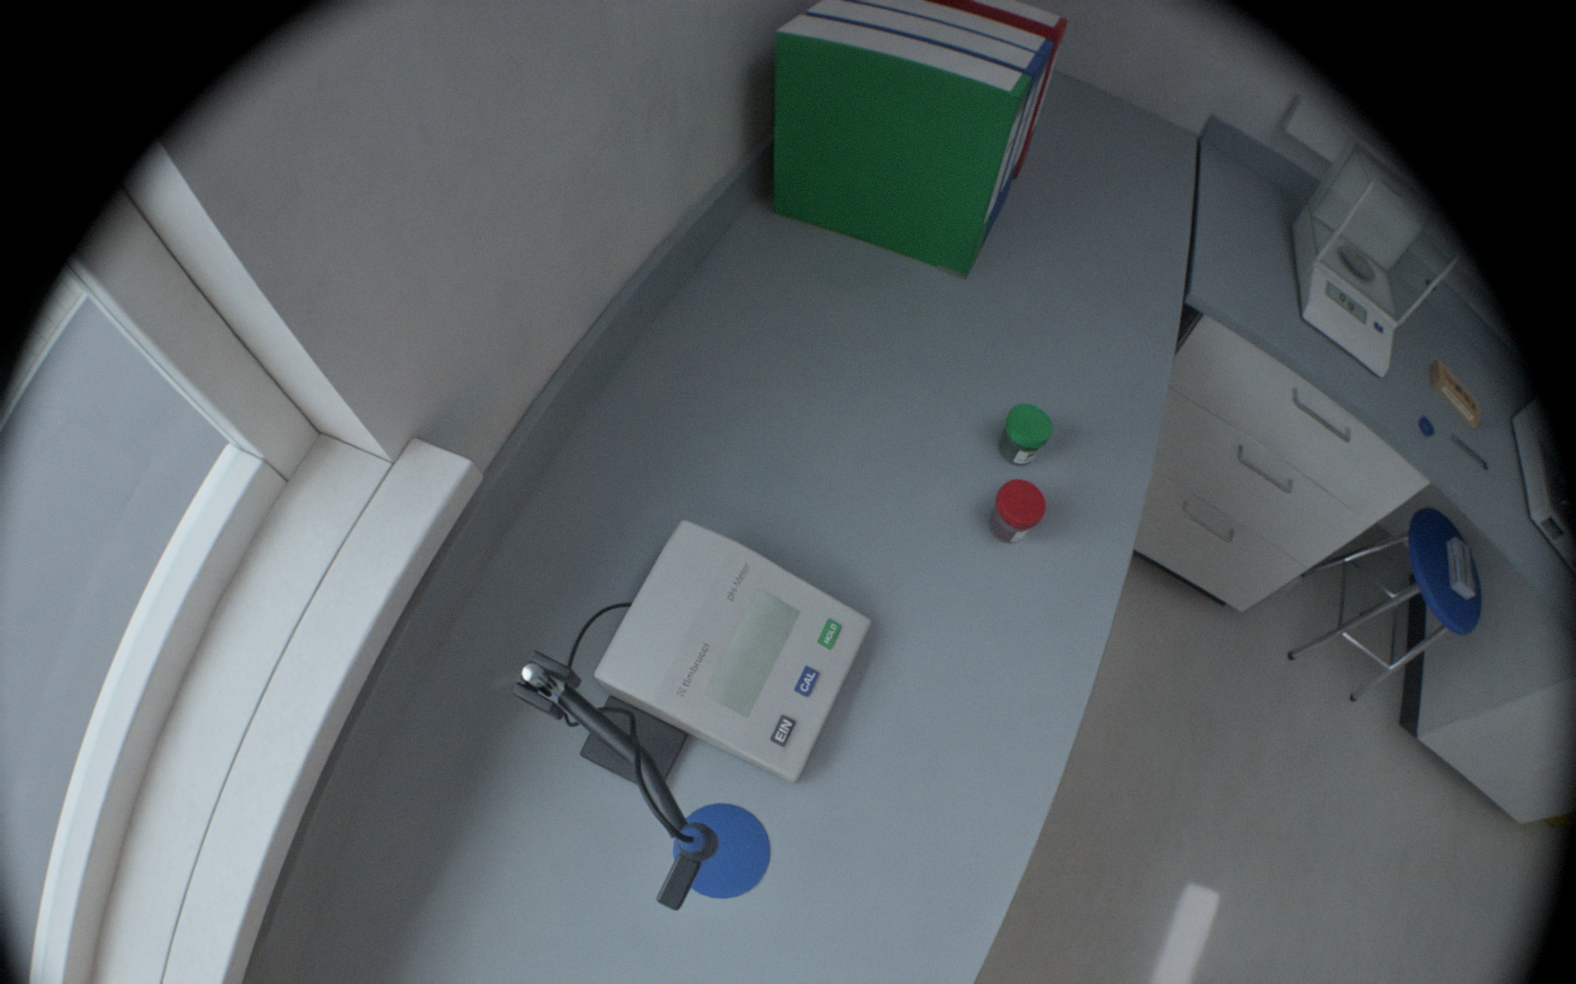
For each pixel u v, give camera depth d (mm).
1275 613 1709
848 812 690
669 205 742
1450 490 826
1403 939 1460
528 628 733
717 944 658
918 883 673
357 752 642
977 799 693
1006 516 708
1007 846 681
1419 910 1480
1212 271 899
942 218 777
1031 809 690
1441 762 1596
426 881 666
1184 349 1008
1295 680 1660
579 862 675
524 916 661
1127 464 791
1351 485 1012
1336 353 873
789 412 799
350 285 396
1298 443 1022
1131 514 774
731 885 670
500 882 668
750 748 658
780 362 817
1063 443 796
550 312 655
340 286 388
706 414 798
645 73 536
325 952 642
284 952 603
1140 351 840
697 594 663
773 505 768
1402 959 1444
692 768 699
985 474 782
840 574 749
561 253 614
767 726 665
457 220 458
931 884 673
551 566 750
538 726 708
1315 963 1461
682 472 778
